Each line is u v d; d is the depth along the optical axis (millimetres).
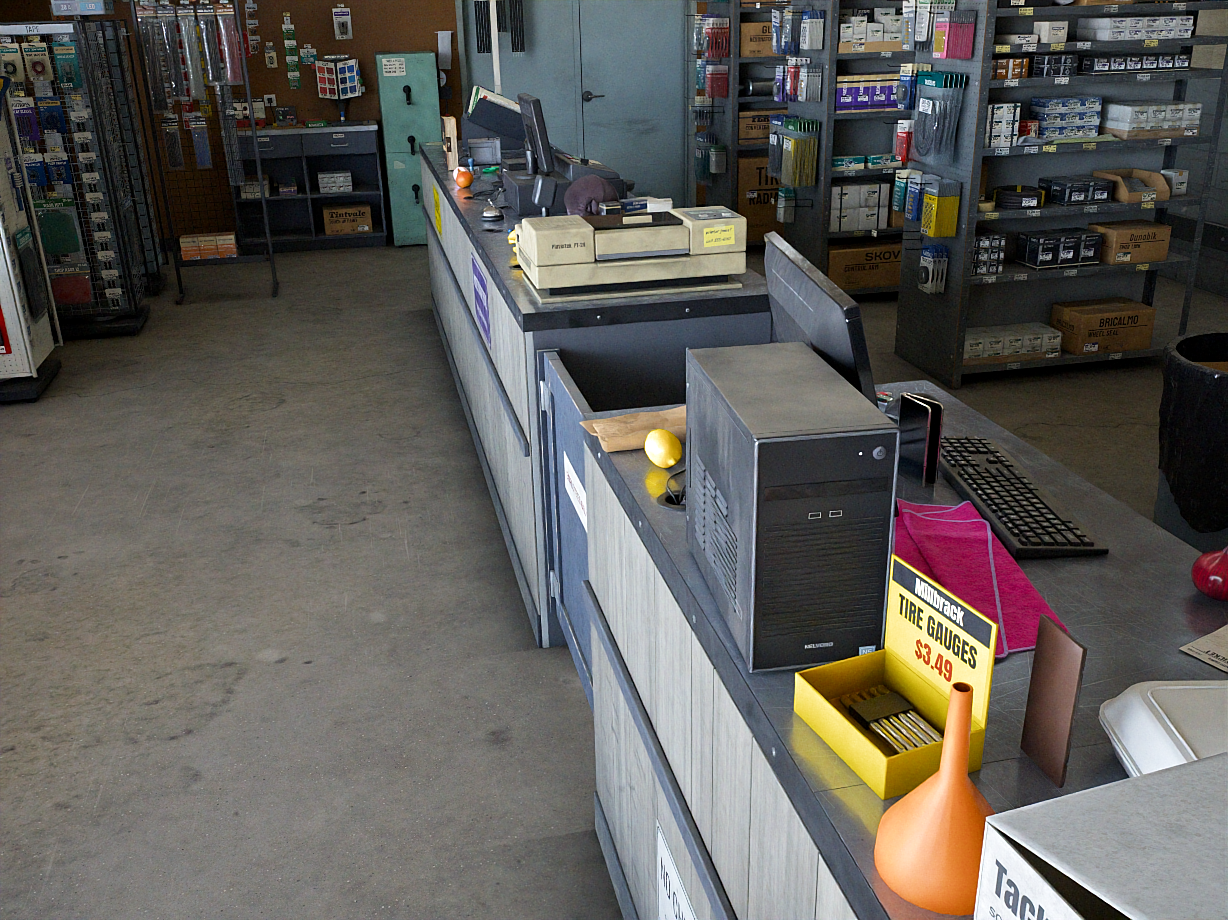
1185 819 753
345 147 8553
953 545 1618
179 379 5819
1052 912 726
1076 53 5211
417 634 3395
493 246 3740
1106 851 724
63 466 4735
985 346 5353
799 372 1429
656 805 1899
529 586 3411
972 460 1872
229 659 3291
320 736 2931
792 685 1312
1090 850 727
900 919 977
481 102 5922
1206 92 6793
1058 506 1720
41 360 5667
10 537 4101
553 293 3041
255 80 8658
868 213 6675
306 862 2499
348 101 8856
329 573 3776
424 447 4833
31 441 5024
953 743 975
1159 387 5315
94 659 3309
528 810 2641
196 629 3455
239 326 6768
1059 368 5619
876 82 6398
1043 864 816
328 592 3653
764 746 1274
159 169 7175
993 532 1660
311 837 2574
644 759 1958
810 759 1184
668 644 1686
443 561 3837
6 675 3241
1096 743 1197
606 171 4302
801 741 1213
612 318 2979
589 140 9483
